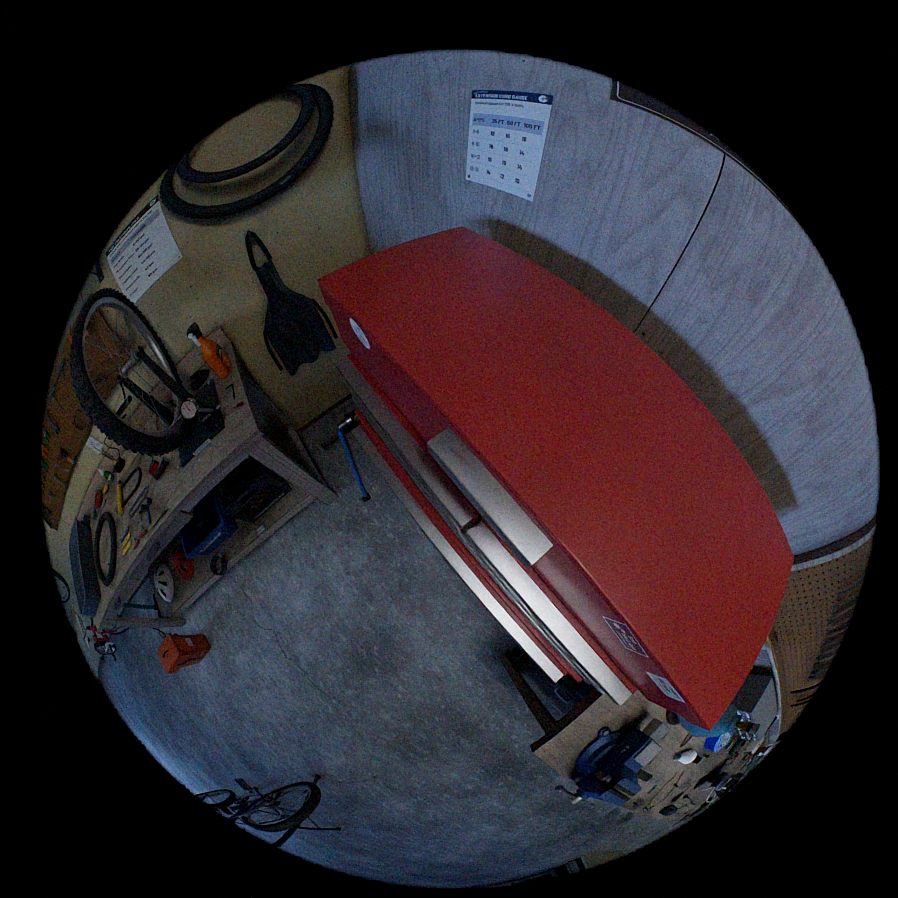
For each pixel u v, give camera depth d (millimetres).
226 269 654
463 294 350
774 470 305
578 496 252
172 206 221
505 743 1106
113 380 476
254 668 1173
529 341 319
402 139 416
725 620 201
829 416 149
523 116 216
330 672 1231
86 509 518
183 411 517
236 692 1077
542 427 276
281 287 865
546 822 773
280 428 1511
